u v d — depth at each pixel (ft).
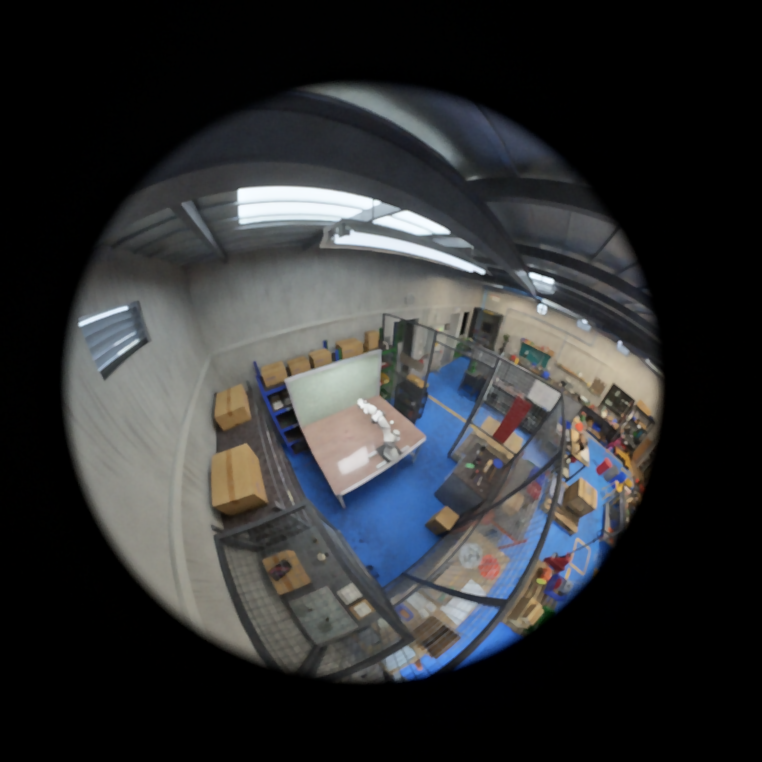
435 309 13.973
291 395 7.511
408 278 10.596
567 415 7.836
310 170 0.492
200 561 1.019
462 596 1.174
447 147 0.622
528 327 14.574
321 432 8.719
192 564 0.838
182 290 3.589
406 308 11.721
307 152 0.432
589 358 8.570
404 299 11.359
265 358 7.898
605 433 6.346
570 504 4.174
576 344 9.727
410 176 0.814
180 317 3.474
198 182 0.240
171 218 0.898
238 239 3.456
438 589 1.864
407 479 9.090
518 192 0.725
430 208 1.003
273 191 1.654
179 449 2.080
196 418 3.441
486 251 2.018
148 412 1.566
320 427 9.001
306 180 0.592
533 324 13.812
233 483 2.577
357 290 9.037
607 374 6.689
